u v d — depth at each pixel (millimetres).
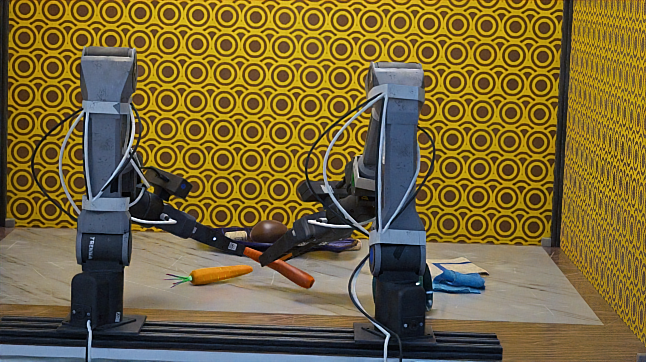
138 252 3365
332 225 2841
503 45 3597
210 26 3591
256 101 3612
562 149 3607
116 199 2525
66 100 3611
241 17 3588
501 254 3506
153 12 3587
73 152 3626
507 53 3600
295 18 3589
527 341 2671
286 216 3645
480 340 2573
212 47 3597
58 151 3625
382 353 2530
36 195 3638
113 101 2494
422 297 2533
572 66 3547
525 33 3594
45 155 3626
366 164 2779
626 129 2898
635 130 2815
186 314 2782
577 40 3491
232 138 3622
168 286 3017
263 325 2626
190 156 3627
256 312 2817
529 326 2787
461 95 3611
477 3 3585
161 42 3595
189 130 3620
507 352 2586
